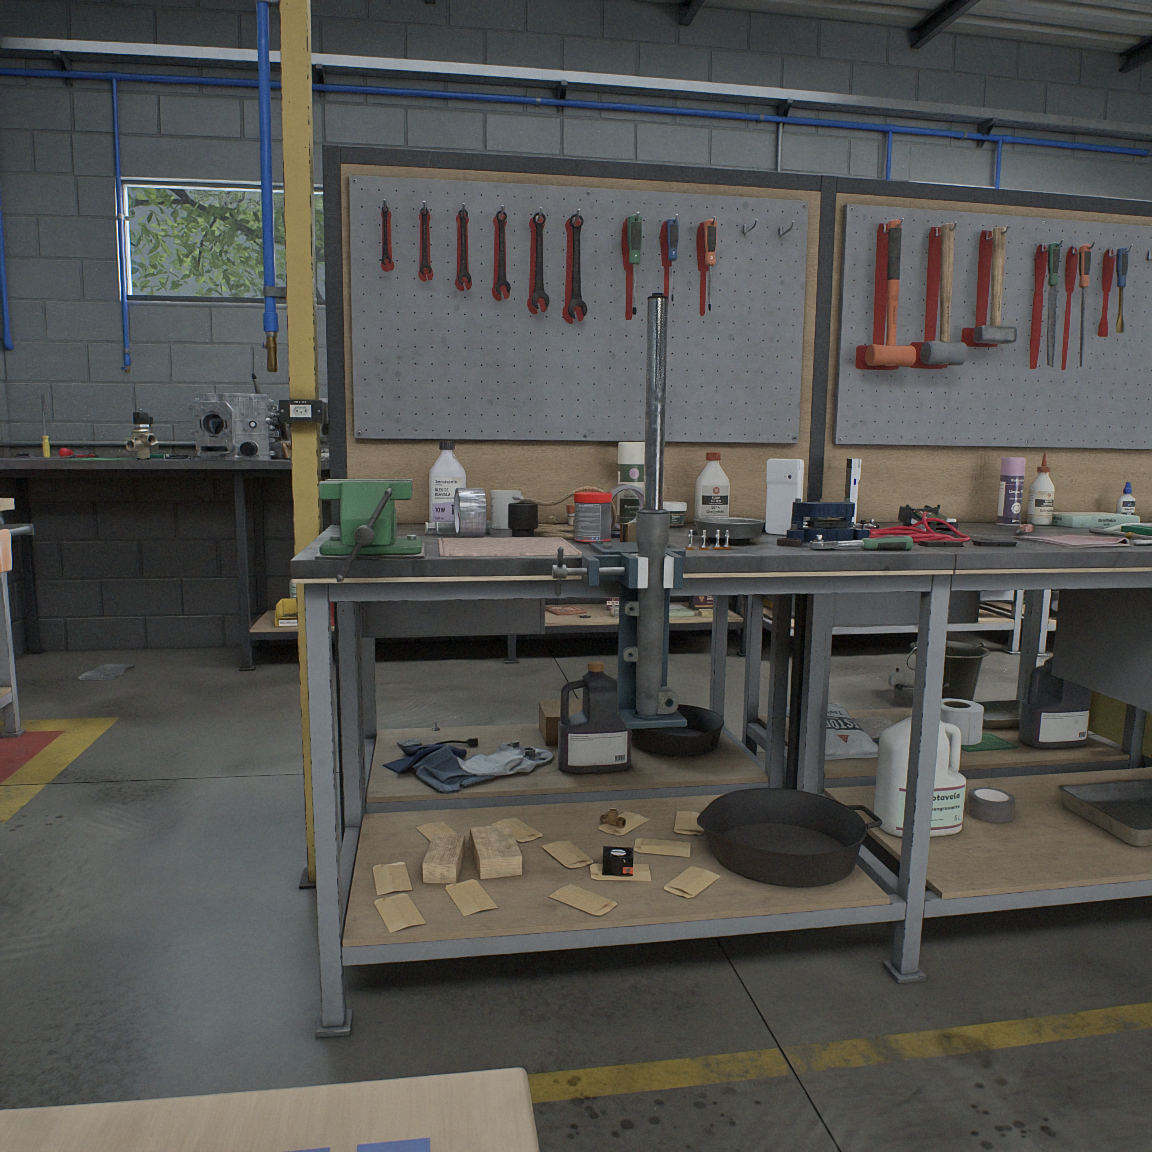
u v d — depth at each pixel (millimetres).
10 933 1934
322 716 1540
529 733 2770
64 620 4534
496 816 2153
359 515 1364
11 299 4267
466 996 1750
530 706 3691
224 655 4489
